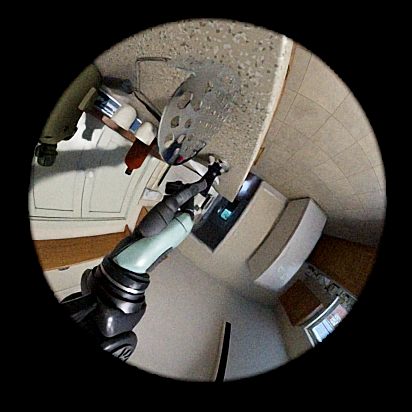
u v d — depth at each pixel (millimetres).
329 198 511
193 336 338
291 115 330
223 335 390
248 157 111
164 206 80
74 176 124
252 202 1653
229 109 51
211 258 1768
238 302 1150
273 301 1112
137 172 465
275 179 1286
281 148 702
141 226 66
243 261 1569
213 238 3955
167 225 79
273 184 1463
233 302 1125
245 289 1430
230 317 758
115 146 261
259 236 1551
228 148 122
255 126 58
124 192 451
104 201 335
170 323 423
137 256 51
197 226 3404
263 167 1269
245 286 1447
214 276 1677
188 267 1603
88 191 217
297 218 935
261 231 1552
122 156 326
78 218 180
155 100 73
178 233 85
